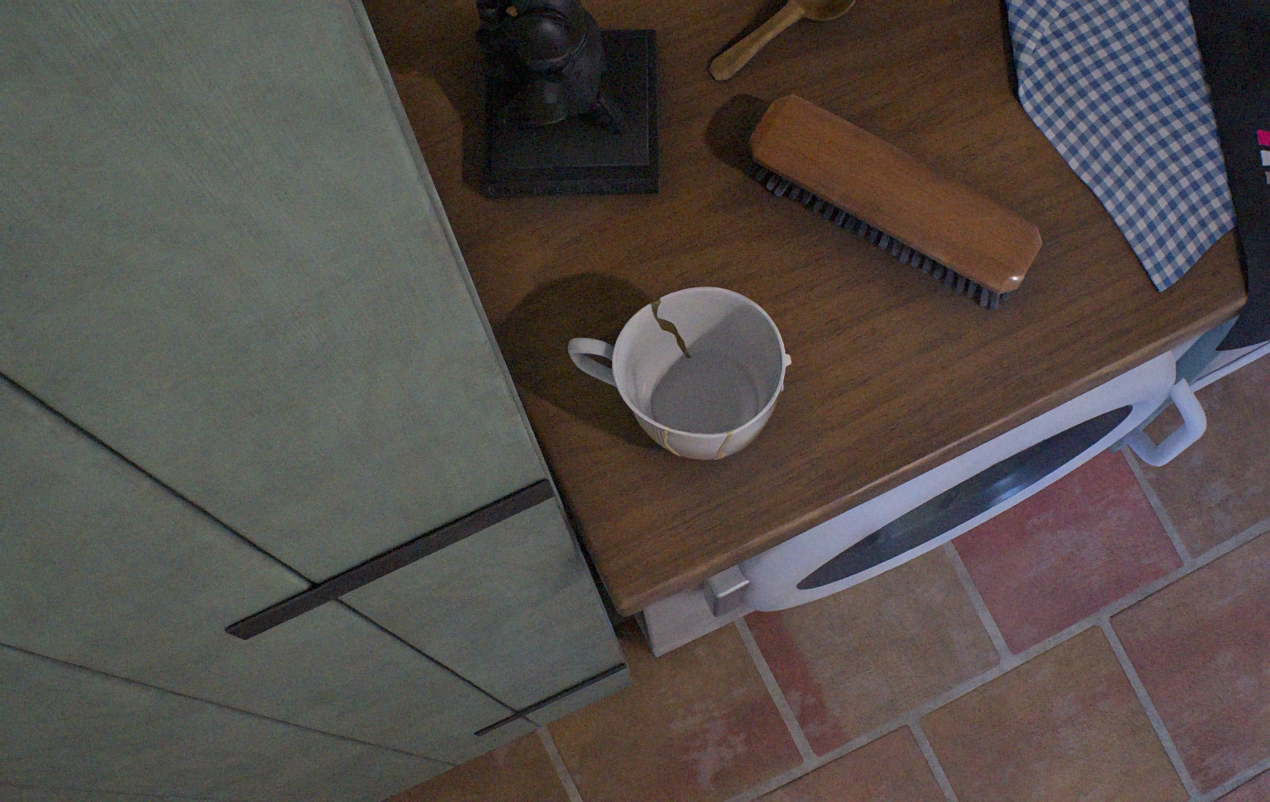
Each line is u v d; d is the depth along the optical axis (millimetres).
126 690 642
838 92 856
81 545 452
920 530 1403
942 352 807
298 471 484
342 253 355
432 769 1477
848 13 871
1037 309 812
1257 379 1716
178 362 367
